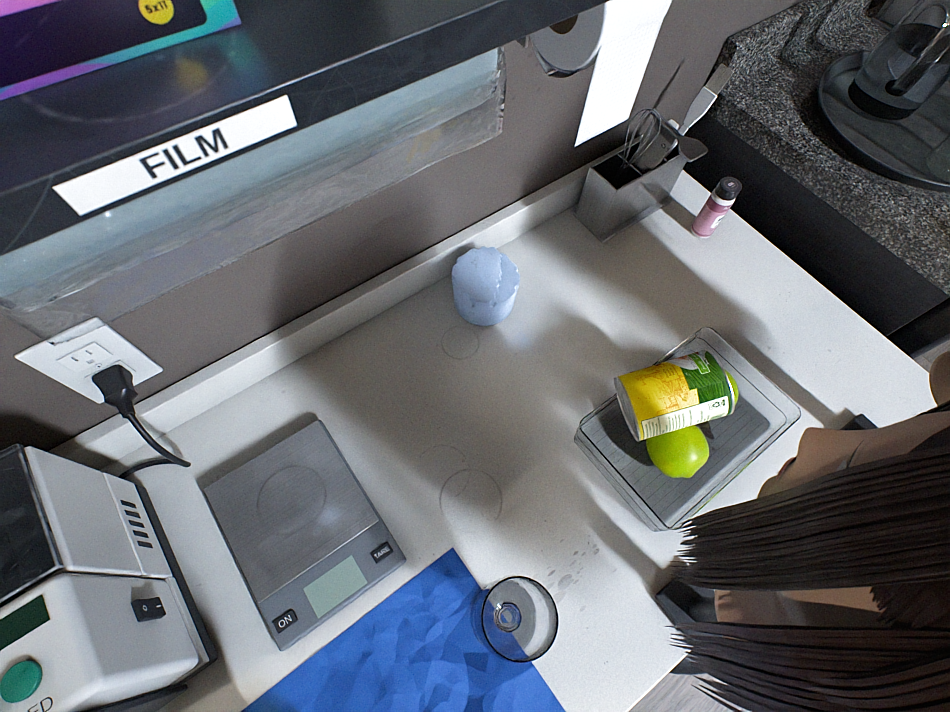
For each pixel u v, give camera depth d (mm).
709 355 533
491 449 615
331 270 596
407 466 603
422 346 677
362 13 172
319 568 536
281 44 163
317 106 167
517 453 614
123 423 557
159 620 445
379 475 598
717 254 760
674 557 565
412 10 173
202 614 528
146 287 460
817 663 224
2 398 459
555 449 617
